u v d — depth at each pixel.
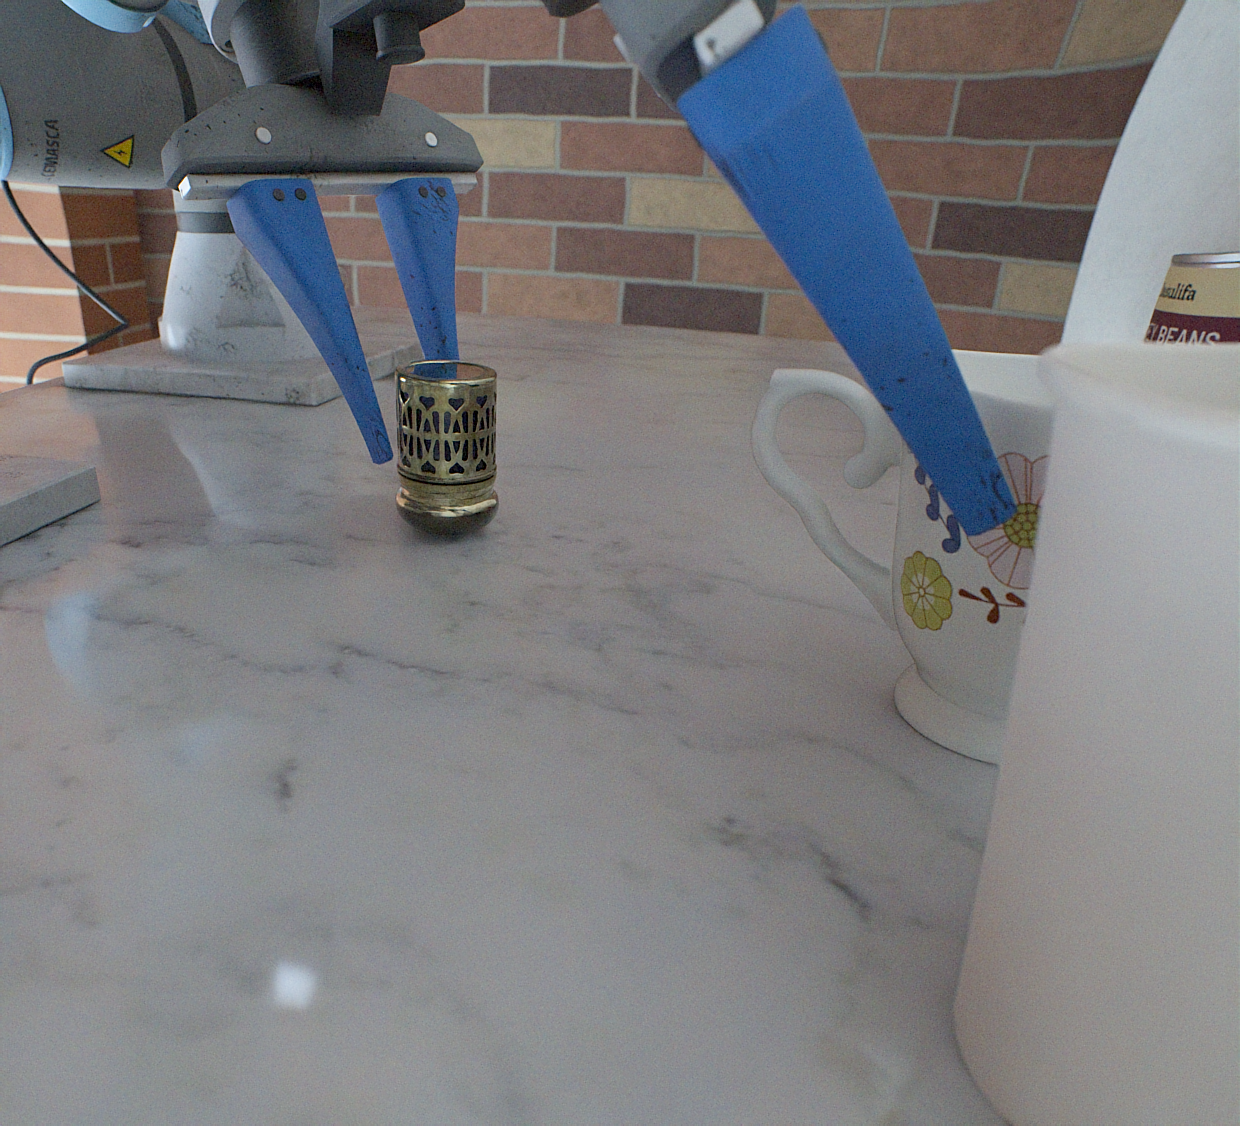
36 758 0.216
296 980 0.160
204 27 0.519
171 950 0.164
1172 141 1.038
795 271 0.163
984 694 0.225
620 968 0.166
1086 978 0.117
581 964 0.167
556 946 0.170
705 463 0.485
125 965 0.160
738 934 0.175
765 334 1.398
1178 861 0.101
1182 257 0.467
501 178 1.376
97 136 0.488
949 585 0.215
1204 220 0.918
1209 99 0.988
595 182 1.350
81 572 0.317
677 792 0.216
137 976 0.158
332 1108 0.138
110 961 0.161
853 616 0.313
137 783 0.209
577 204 1.370
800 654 0.285
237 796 0.207
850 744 0.239
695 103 0.143
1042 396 0.249
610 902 0.181
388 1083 0.142
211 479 0.420
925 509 0.216
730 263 1.362
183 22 0.519
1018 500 0.194
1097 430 0.099
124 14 0.403
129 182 0.528
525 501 0.412
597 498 0.421
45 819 0.195
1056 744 0.115
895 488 0.459
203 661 0.263
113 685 0.248
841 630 0.303
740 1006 0.160
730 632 0.297
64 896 0.175
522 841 0.197
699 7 0.131
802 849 0.199
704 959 0.169
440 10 0.295
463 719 0.241
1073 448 0.106
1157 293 0.987
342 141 0.331
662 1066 0.148
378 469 0.446
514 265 1.432
